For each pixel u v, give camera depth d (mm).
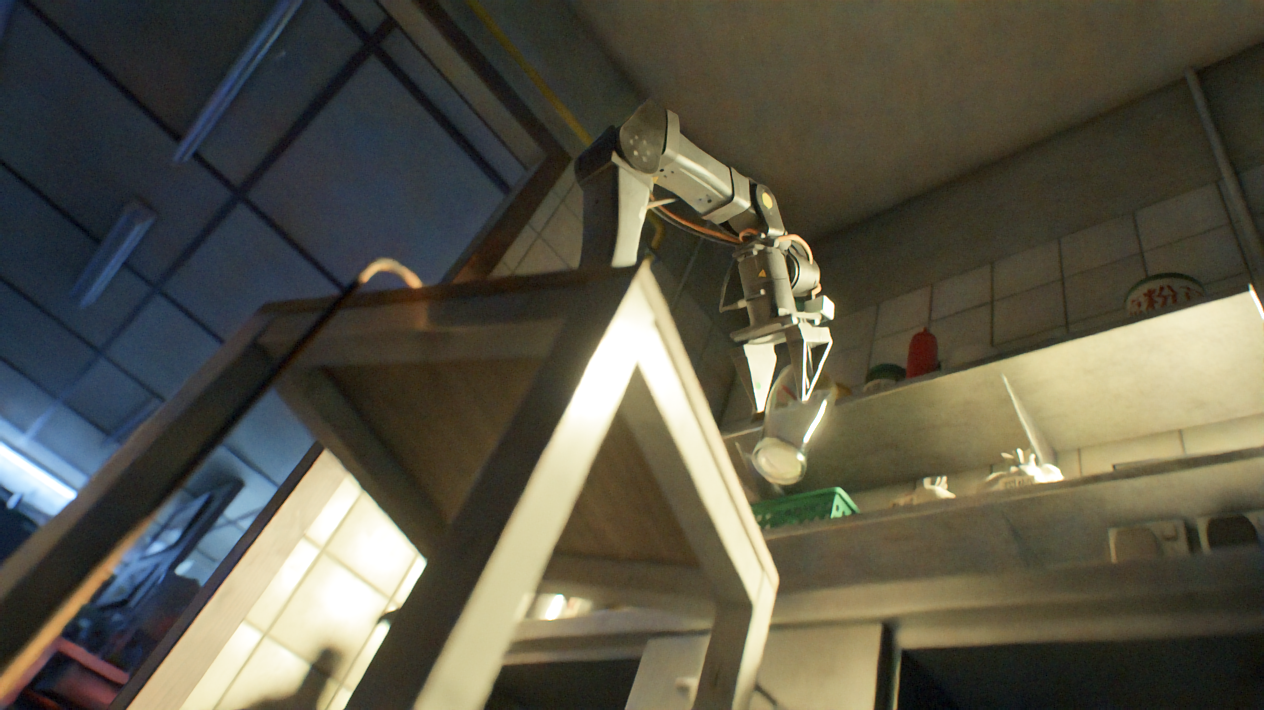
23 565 463
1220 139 1617
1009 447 1391
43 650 2419
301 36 2686
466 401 615
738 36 2173
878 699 628
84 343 4938
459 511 358
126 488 506
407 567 1375
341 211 3249
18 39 3184
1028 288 1713
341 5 2536
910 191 2323
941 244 2058
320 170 3120
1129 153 1809
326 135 2974
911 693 650
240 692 1130
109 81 3157
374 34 2565
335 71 2743
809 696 667
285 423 4793
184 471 407
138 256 4027
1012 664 625
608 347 424
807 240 2567
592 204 829
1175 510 982
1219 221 1489
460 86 1935
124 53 3034
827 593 718
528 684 1068
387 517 740
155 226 3786
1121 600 547
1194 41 1819
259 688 1149
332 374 655
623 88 2347
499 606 330
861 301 2120
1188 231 1523
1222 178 1565
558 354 426
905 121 2181
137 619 3337
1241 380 1144
